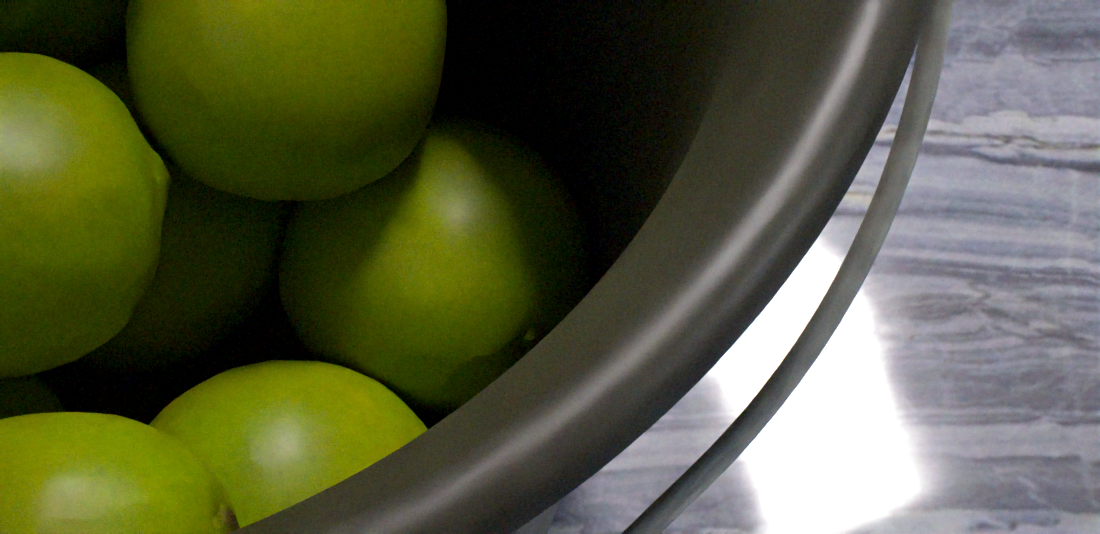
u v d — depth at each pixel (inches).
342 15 19.68
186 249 21.45
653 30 19.67
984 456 23.19
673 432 23.27
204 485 18.66
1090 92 25.05
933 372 23.58
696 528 22.82
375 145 20.24
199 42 19.62
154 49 19.91
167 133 20.19
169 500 18.27
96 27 21.89
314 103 19.74
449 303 20.97
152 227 19.68
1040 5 25.53
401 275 21.01
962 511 22.93
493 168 21.40
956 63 25.20
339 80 19.75
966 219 24.36
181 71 19.77
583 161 22.33
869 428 23.31
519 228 21.21
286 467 20.05
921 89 17.51
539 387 13.37
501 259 21.08
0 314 19.04
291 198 20.52
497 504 12.92
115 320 19.72
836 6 14.46
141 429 18.74
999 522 22.88
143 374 23.24
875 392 23.48
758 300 13.58
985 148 24.74
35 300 19.08
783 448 23.20
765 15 15.16
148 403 23.10
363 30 19.78
